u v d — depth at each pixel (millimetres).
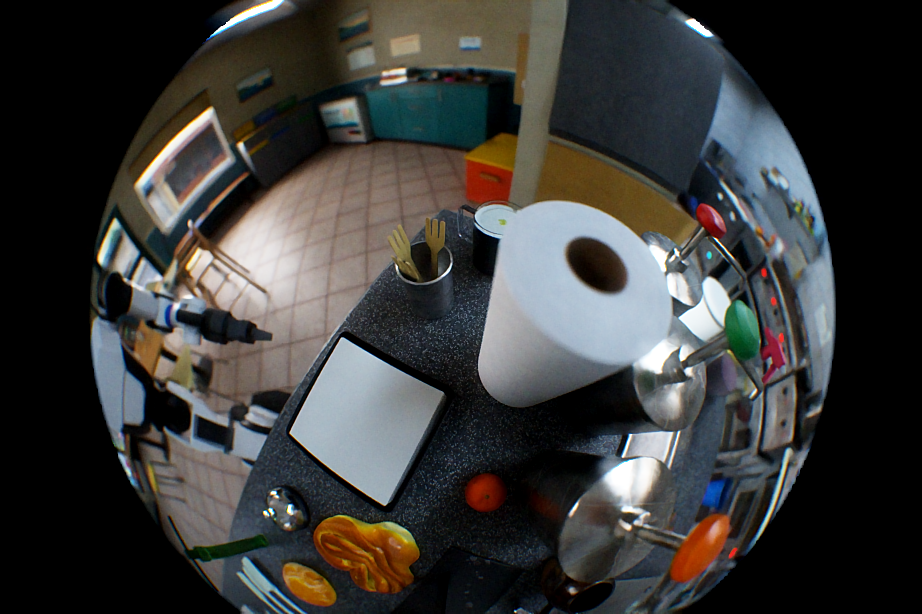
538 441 276
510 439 279
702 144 411
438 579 167
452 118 1975
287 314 1362
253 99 1336
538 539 202
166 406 203
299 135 2311
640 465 114
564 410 286
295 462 247
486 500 212
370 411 256
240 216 2136
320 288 1458
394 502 228
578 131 767
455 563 184
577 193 1053
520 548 197
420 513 228
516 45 1214
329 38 1310
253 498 195
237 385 1090
